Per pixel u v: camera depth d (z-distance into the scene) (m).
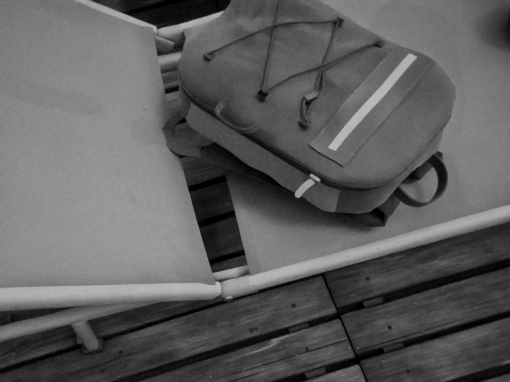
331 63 0.605
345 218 0.677
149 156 0.696
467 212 0.643
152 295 0.581
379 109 0.576
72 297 0.519
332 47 0.615
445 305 0.929
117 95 0.713
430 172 0.679
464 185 0.662
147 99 0.746
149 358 0.915
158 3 1.261
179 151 0.713
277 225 0.693
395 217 0.661
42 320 0.684
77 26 0.723
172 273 0.615
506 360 0.887
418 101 0.581
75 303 0.530
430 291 0.940
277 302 0.945
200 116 0.659
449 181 0.668
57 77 0.660
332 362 0.898
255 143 0.614
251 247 0.680
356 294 0.944
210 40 0.628
